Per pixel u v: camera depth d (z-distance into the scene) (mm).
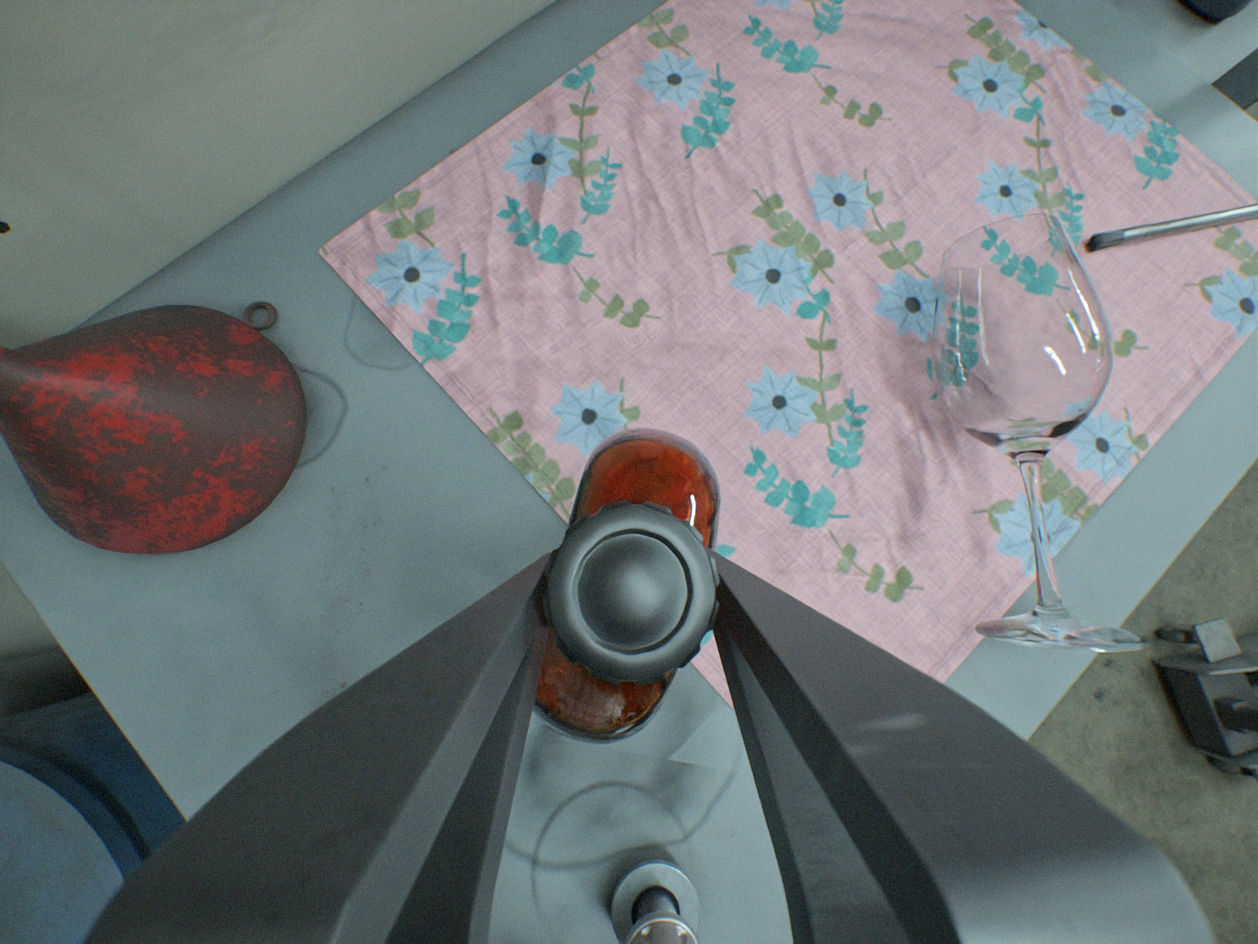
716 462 309
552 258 330
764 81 363
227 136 294
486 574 292
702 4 373
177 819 371
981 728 54
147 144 271
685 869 269
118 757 376
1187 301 344
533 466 304
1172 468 323
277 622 283
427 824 52
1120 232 340
